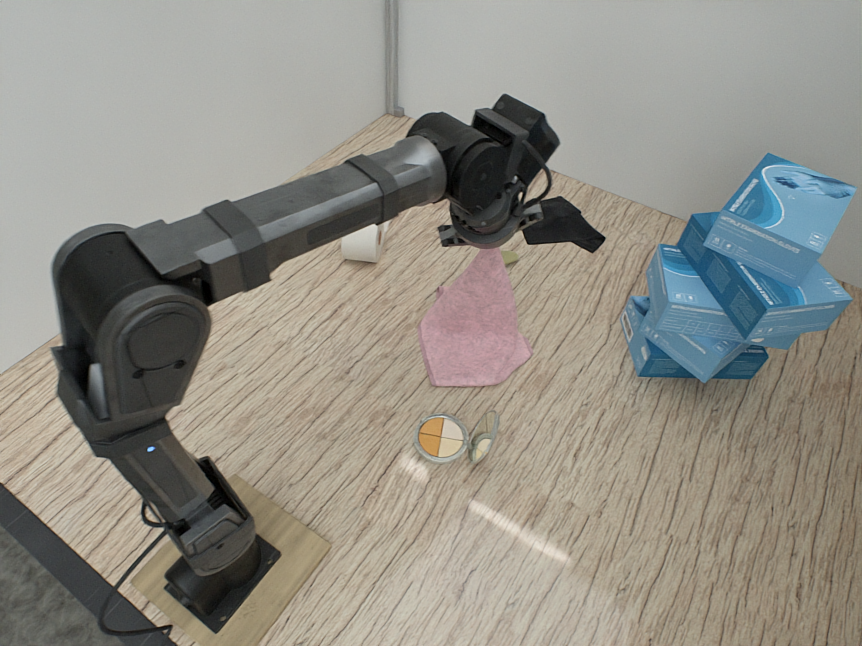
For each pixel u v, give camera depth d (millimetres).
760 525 698
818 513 712
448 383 809
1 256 723
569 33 1011
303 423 764
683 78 953
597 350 876
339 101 1170
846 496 729
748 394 833
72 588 614
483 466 734
